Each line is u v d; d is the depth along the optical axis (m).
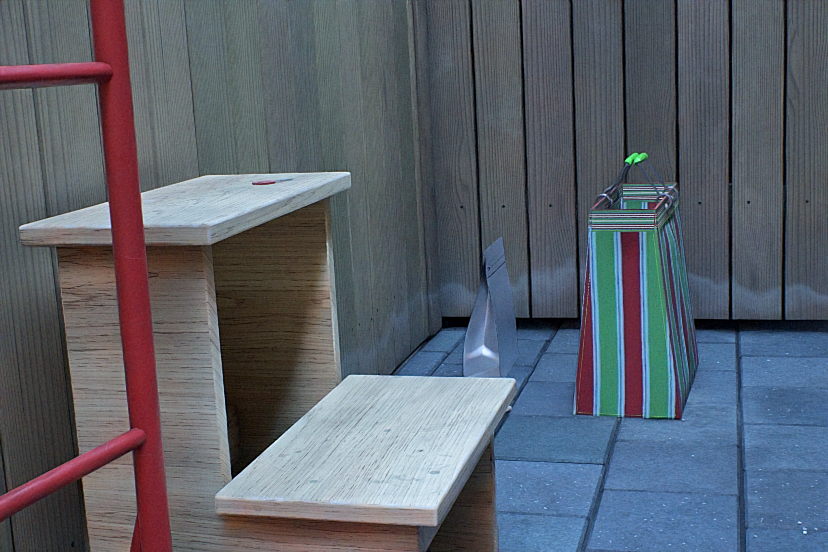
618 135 2.511
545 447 1.880
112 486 1.120
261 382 1.425
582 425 1.978
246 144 1.641
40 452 1.150
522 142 2.567
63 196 1.191
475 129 2.603
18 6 1.115
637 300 1.970
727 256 2.503
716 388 2.146
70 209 1.203
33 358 1.139
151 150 1.370
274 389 1.423
